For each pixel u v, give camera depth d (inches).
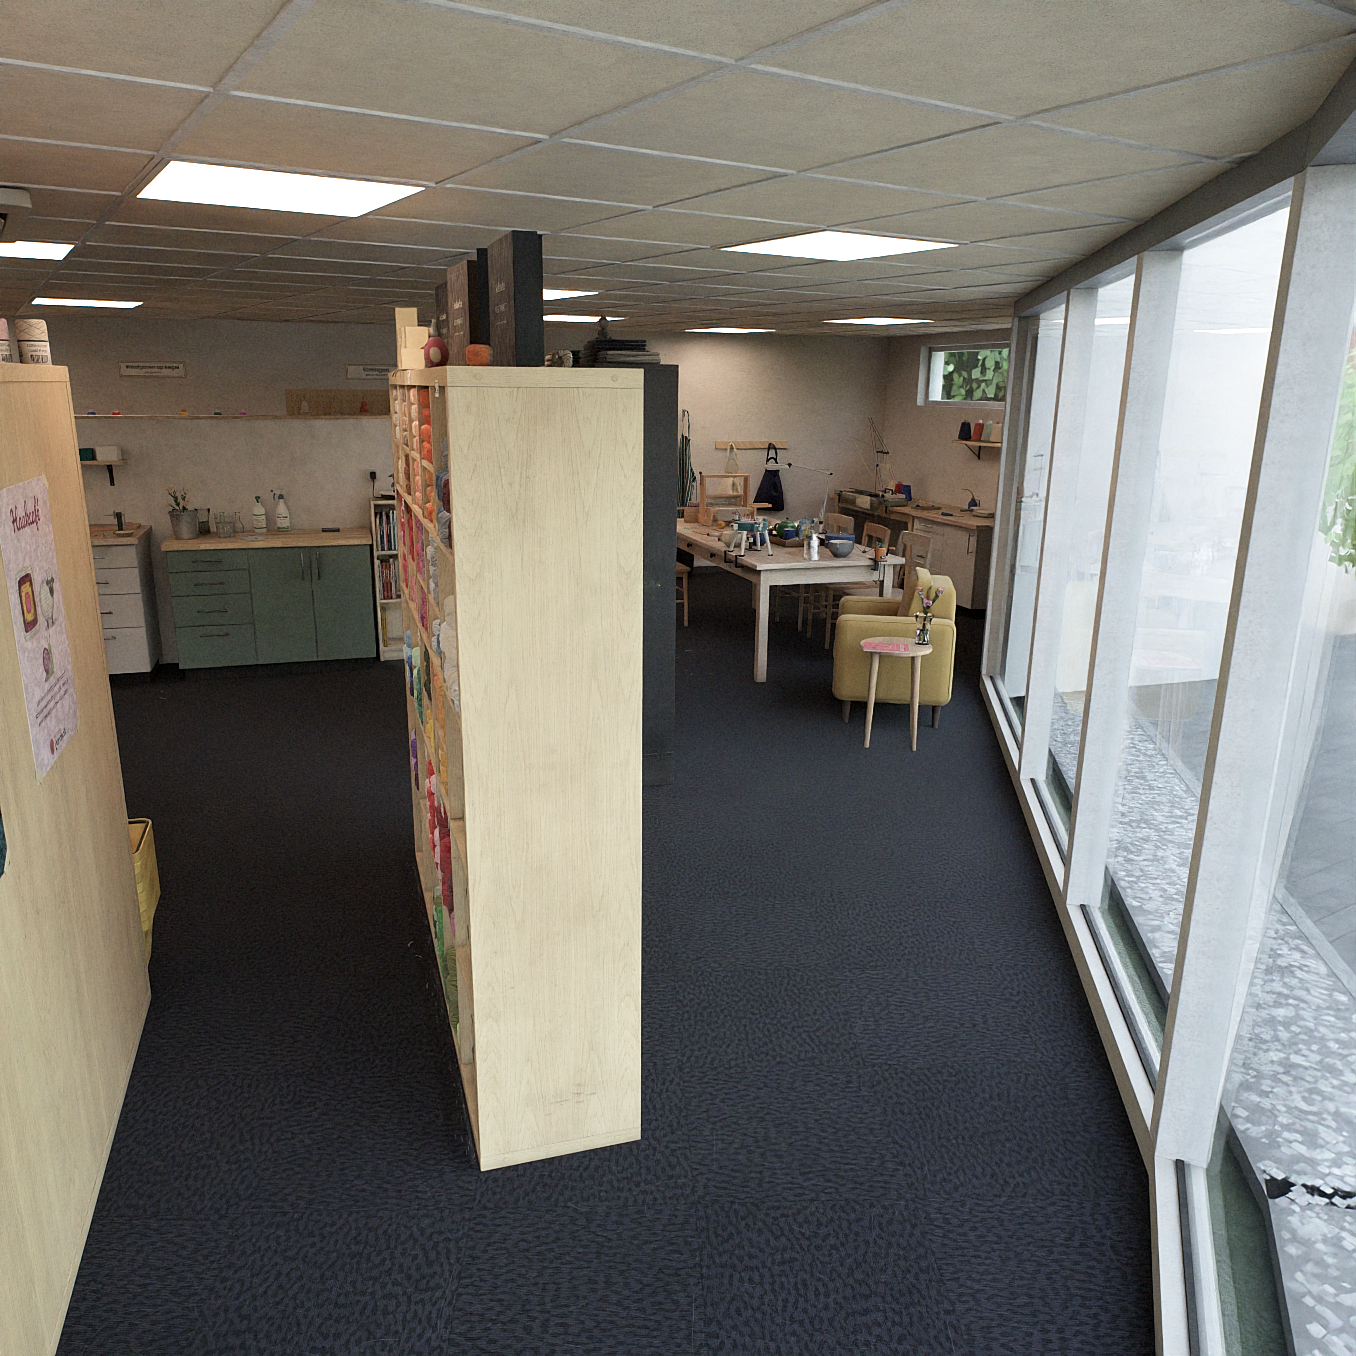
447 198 112.50
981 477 363.22
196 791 190.39
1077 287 167.09
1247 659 84.26
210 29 59.05
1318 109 73.19
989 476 358.81
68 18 57.48
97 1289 86.04
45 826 88.19
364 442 276.57
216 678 262.60
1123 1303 85.68
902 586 392.84
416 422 114.28
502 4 54.70
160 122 80.51
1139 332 124.55
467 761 88.71
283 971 132.64
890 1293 86.40
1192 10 54.58
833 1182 98.39
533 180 102.05
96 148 88.66
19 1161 75.58
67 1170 87.19
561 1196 96.37
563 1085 99.57
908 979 132.23
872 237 136.06
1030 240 140.05
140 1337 81.76
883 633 224.23
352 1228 92.49
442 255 163.01
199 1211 94.21
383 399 364.35
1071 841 143.01
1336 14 54.25
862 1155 101.88
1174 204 110.69
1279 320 79.68
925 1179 98.88
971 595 334.31
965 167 94.04
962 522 334.14
